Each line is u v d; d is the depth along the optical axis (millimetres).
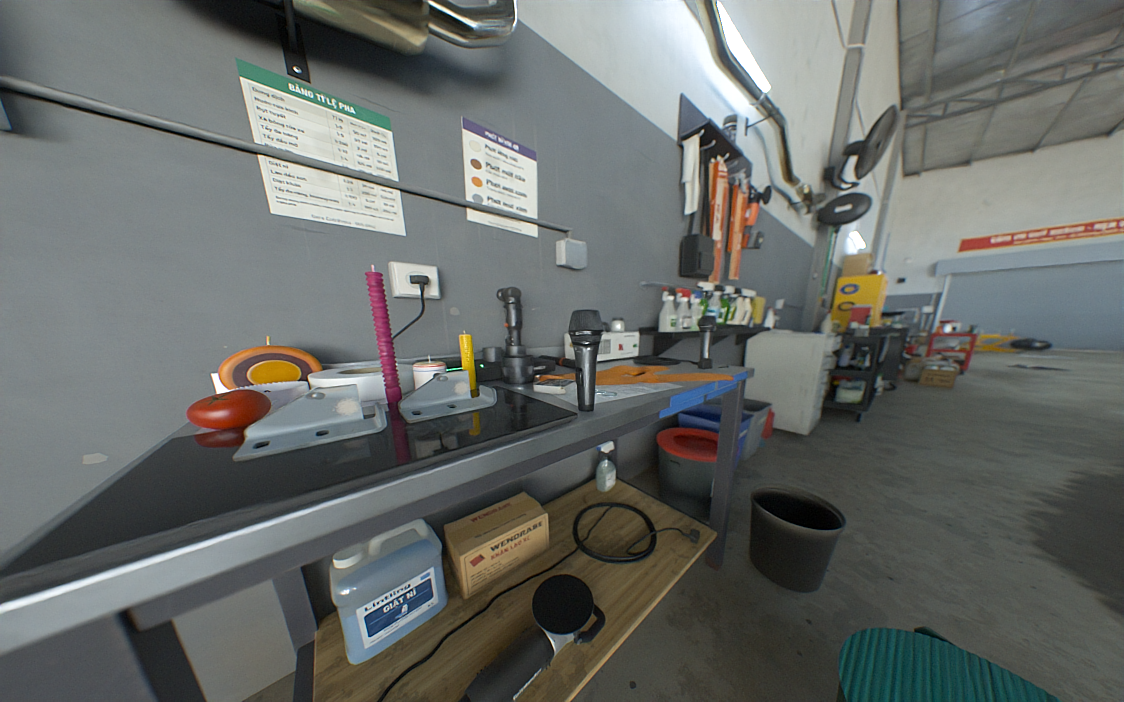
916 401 2666
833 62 2407
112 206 403
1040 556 917
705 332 773
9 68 346
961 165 7487
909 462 1528
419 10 465
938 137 6441
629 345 936
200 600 178
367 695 484
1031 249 6942
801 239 2633
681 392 503
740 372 682
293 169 507
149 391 448
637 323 1232
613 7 893
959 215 7629
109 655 155
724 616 740
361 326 609
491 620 605
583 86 869
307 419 299
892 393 2964
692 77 1206
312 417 301
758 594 799
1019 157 6875
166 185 428
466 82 664
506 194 764
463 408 365
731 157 1342
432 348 709
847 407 2137
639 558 751
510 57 718
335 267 567
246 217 483
